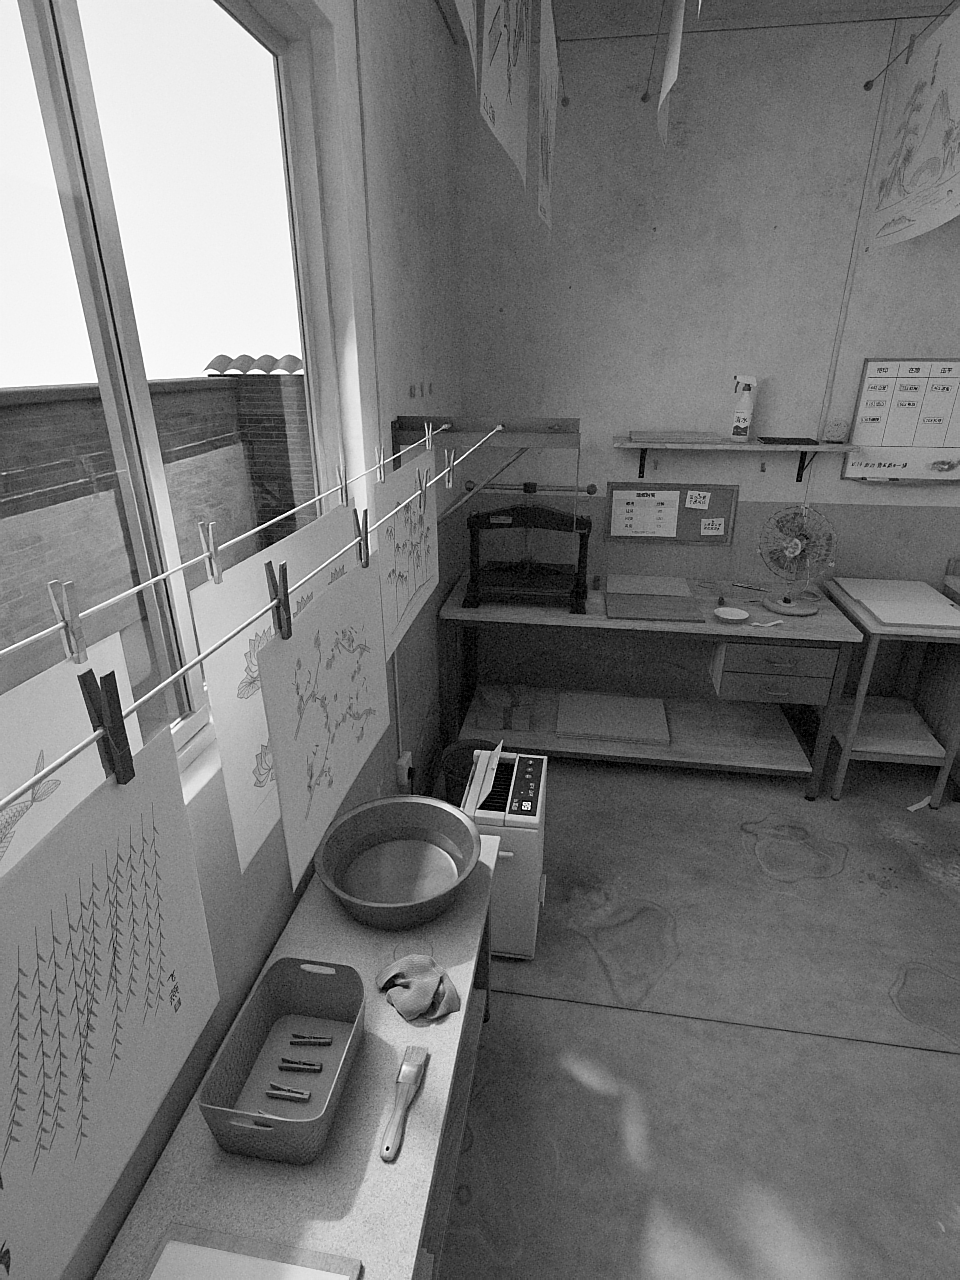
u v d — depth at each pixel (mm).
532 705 3310
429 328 2392
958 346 2661
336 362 1700
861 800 2866
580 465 3064
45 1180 363
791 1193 1521
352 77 1547
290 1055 1173
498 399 3007
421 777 2710
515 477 3131
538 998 1983
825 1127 1652
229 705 839
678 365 2841
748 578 3147
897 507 2927
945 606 2704
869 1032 1883
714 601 2876
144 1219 953
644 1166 1572
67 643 570
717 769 2876
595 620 2671
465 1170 1564
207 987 529
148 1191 985
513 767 2137
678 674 3391
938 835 2657
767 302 2702
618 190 2633
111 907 402
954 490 2865
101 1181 413
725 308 2733
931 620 2561
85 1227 401
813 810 2803
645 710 3193
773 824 2719
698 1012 1941
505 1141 1622
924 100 1969
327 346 1663
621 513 3111
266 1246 914
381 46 1725
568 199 2670
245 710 882
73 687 577
